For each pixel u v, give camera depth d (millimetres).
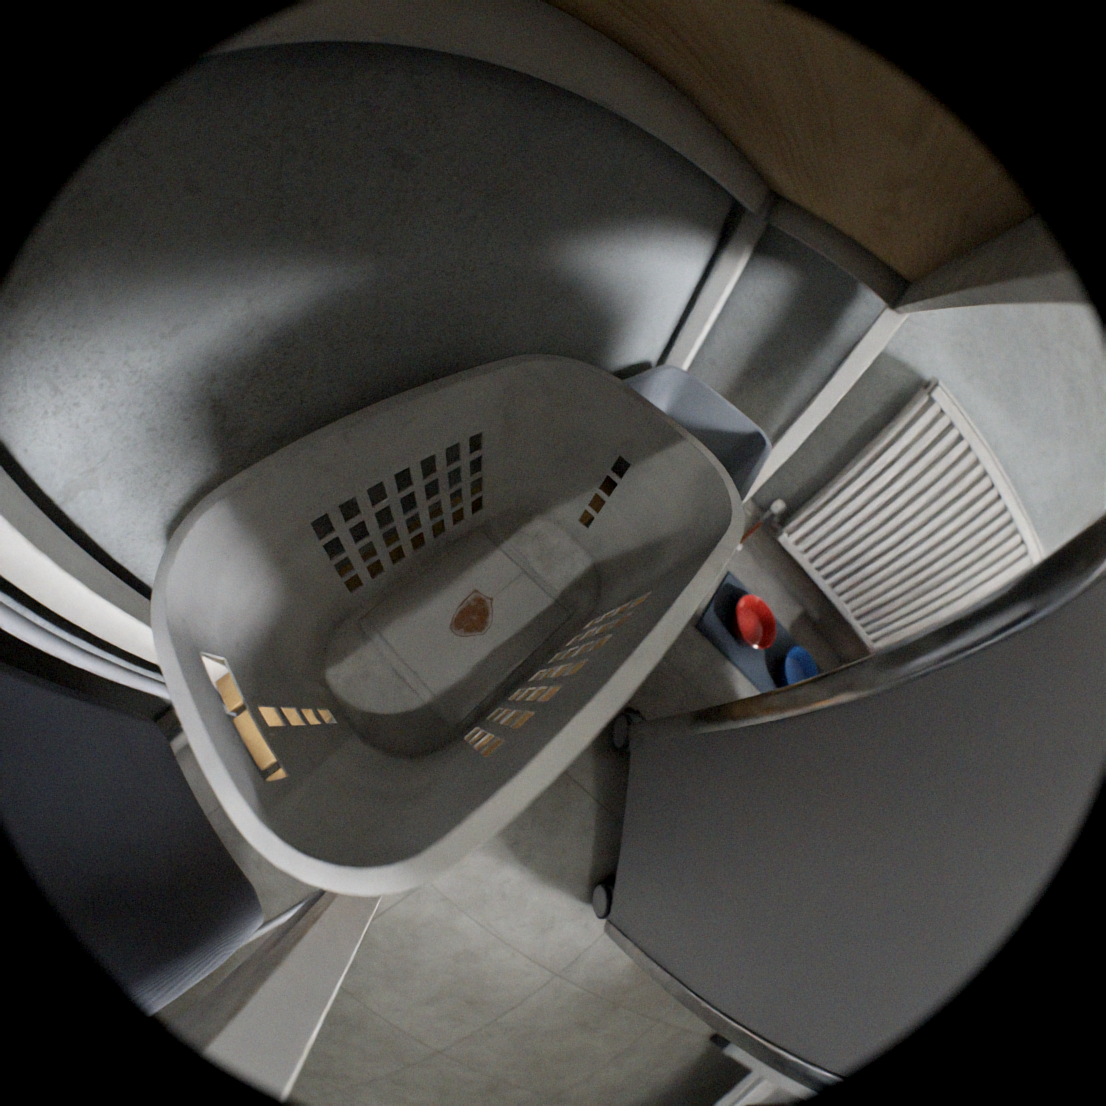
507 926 398
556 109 157
